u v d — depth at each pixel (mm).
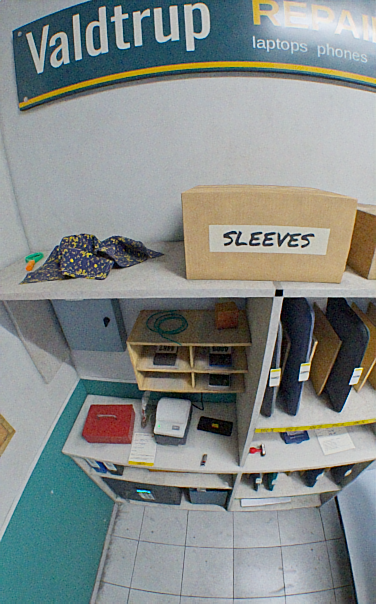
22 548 507
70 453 850
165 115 515
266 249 398
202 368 724
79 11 344
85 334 833
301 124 495
